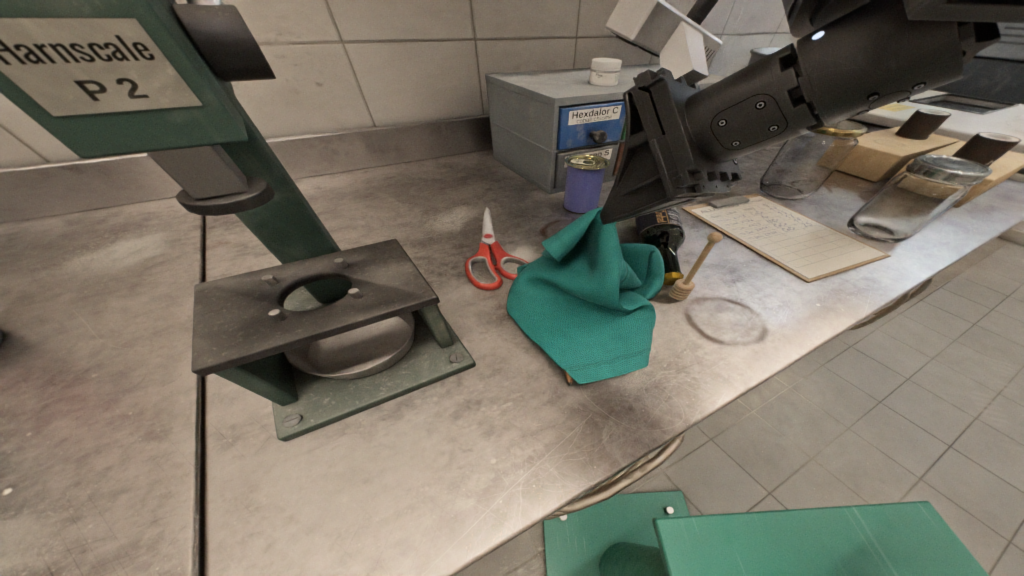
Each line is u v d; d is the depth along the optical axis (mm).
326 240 296
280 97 507
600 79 506
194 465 241
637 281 366
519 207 539
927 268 446
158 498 225
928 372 1275
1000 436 1093
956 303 1575
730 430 1081
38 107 112
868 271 438
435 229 483
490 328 345
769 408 1143
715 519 282
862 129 481
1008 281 1714
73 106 115
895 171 656
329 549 207
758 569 258
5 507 218
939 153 622
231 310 228
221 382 290
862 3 166
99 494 225
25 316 339
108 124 123
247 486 231
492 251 434
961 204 575
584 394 292
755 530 277
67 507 219
